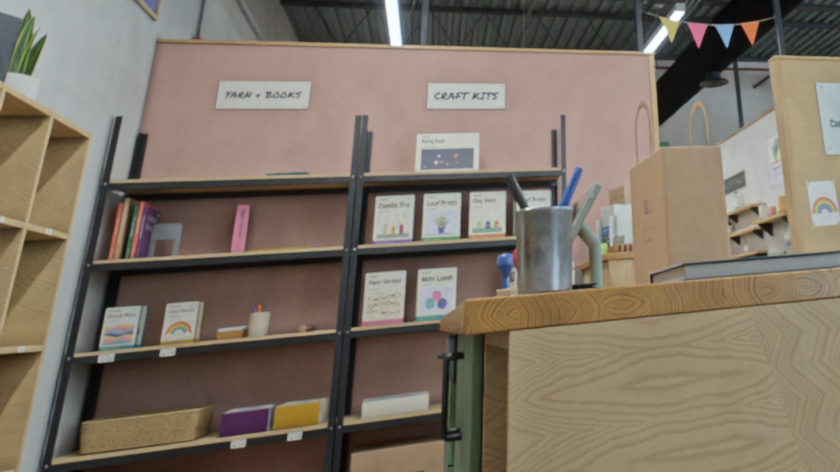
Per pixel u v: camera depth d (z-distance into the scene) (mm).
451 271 3729
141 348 3152
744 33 6460
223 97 3923
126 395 3351
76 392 3208
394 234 3701
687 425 818
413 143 4164
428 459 3370
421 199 4070
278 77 4055
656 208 1571
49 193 2358
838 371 898
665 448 802
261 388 3525
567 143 4458
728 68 9190
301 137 3983
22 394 2162
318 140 4006
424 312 3616
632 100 4701
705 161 1587
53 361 2998
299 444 3495
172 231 3485
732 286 893
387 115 4172
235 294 3627
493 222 3870
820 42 10132
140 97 3744
